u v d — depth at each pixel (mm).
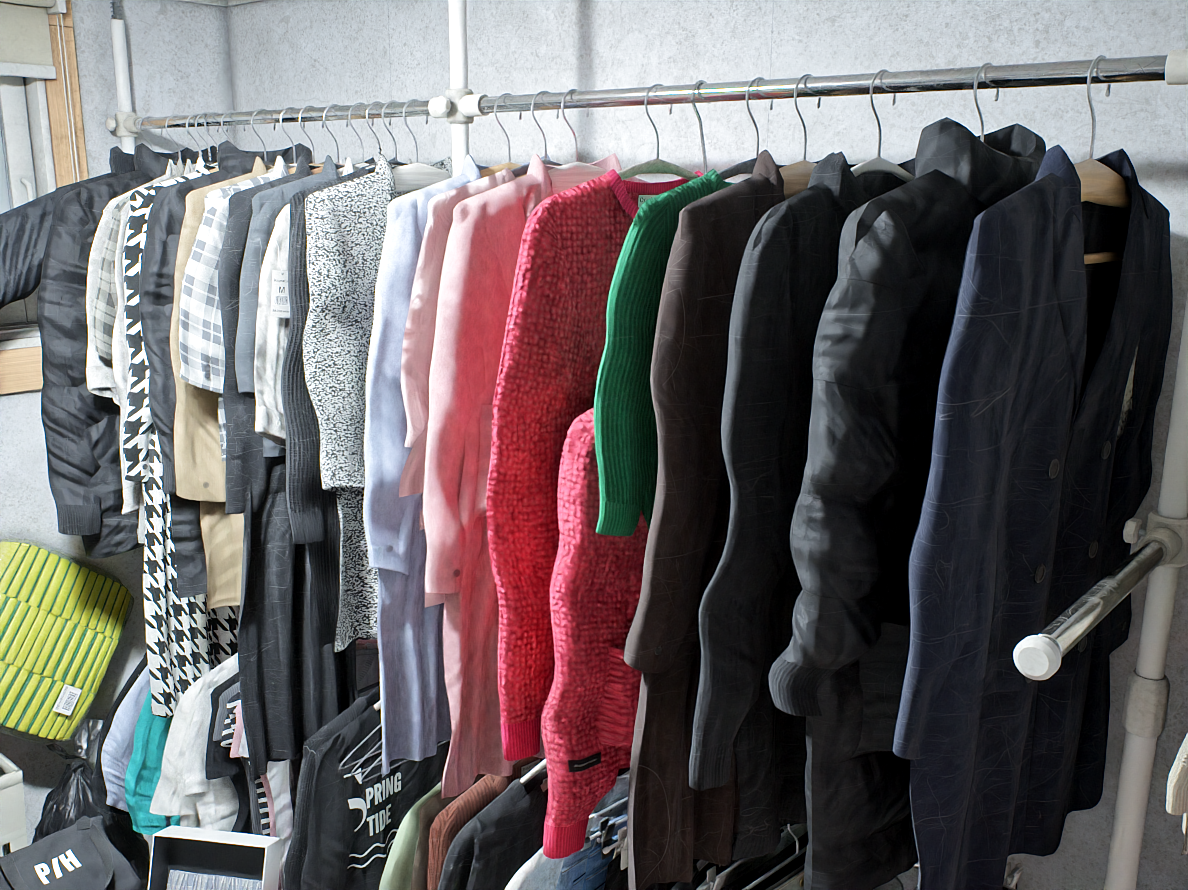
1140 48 1361
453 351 1490
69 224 2131
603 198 1429
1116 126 1395
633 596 1486
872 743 1204
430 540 1520
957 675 1104
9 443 2400
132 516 2324
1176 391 1121
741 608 1255
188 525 2086
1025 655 860
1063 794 1350
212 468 2013
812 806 1227
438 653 1780
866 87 1279
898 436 1132
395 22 2239
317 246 1690
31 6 2260
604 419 1285
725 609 1244
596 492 1403
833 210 1216
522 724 1499
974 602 1095
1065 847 1611
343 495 1833
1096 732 1426
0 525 2414
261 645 2018
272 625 2015
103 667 2532
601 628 1459
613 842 1630
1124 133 1390
